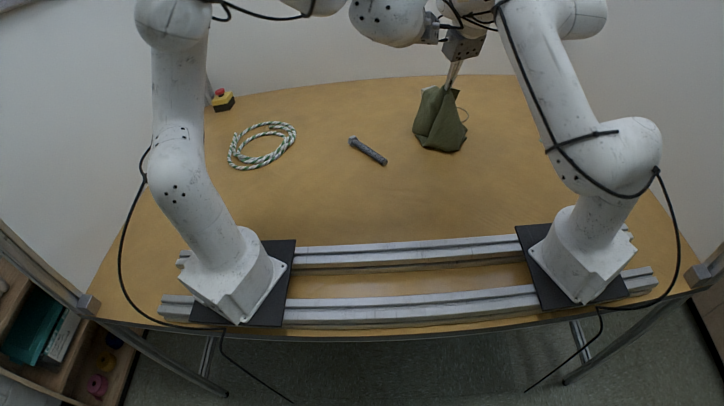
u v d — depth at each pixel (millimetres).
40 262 452
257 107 1126
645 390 910
